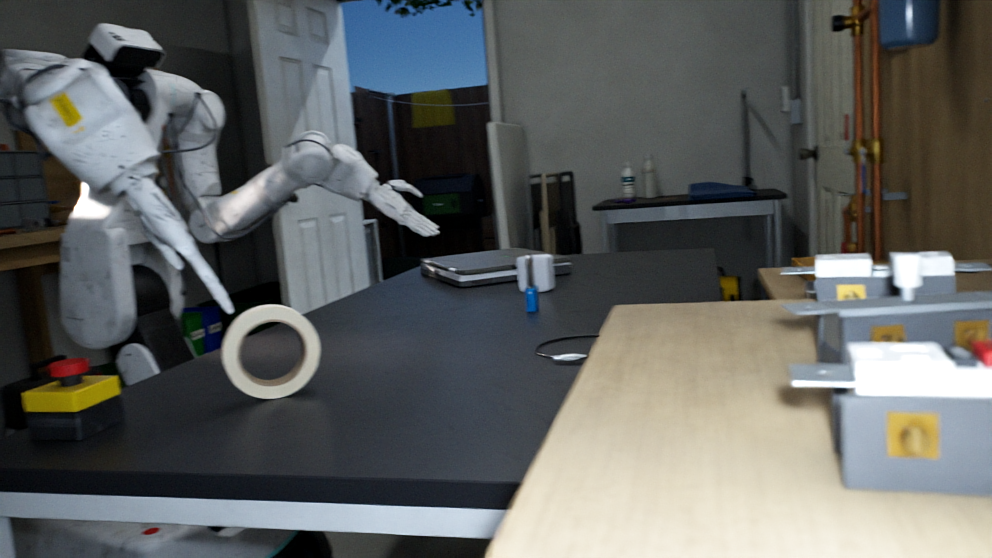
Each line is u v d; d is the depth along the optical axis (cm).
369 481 67.7
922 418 22.7
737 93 411.0
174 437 83.2
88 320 160.6
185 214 429.0
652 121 423.5
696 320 48.9
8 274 318.2
